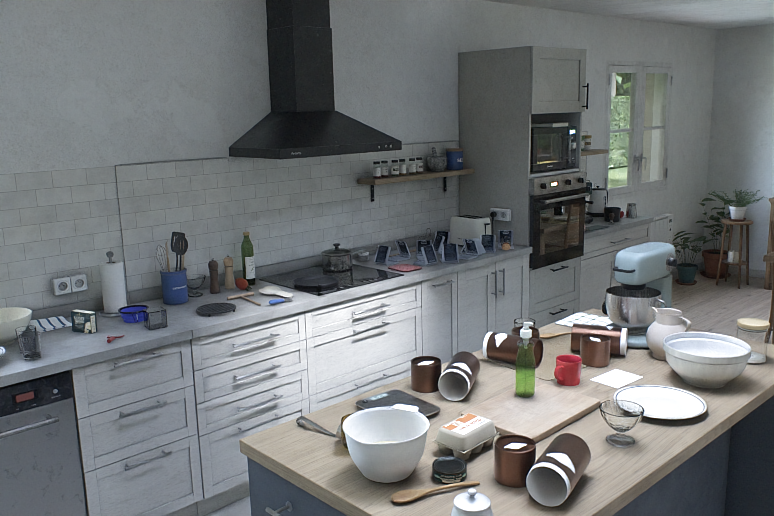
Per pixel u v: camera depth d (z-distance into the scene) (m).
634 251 2.711
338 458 1.908
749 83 7.298
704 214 7.571
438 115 4.822
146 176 3.491
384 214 4.593
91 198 3.331
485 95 4.756
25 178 3.128
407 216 4.736
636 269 2.663
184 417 3.138
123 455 2.960
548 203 4.721
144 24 3.396
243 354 3.288
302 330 3.501
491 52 4.667
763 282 7.304
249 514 3.340
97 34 3.257
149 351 2.978
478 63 4.756
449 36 4.795
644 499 2.394
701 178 7.661
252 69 3.819
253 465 2.018
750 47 7.239
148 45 3.423
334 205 4.306
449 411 2.184
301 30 3.699
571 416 2.076
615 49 6.194
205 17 3.600
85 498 2.894
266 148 3.524
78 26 3.197
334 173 4.275
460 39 4.871
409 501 1.680
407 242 4.748
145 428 3.019
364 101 4.370
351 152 3.736
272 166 3.974
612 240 5.401
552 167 4.782
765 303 6.556
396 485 1.764
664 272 2.779
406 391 2.346
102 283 3.298
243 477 3.377
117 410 2.917
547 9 5.477
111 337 2.936
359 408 2.223
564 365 2.341
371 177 4.448
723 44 7.421
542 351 2.553
